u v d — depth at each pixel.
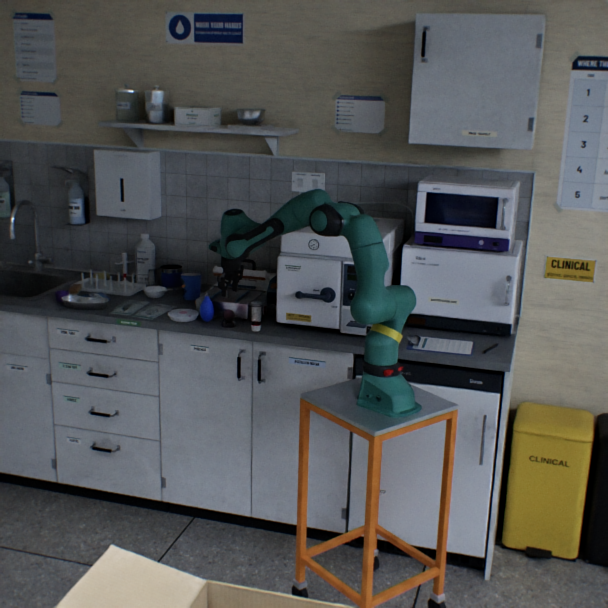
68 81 3.847
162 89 3.732
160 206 3.866
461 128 3.113
